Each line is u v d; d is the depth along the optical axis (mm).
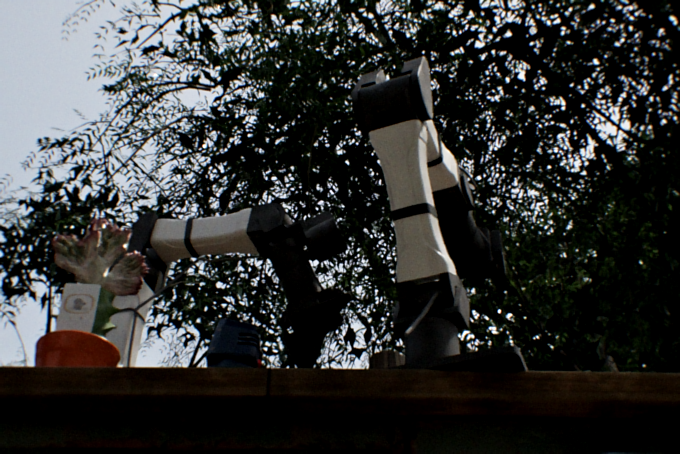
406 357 905
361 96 1016
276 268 1262
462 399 845
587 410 859
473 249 1313
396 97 998
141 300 1314
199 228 1355
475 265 1329
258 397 848
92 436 861
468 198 1229
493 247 1367
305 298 1217
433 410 865
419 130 992
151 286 1364
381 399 848
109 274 1111
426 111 998
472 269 1333
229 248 1344
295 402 856
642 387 849
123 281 1104
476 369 868
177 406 866
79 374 863
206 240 1338
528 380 855
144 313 1316
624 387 849
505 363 857
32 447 854
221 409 870
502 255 1342
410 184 980
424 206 973
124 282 1101
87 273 1099
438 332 899
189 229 1358
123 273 1114
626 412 860
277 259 1259
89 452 863
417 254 966
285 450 854
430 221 972
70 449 857
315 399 850
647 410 856
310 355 1176
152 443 855
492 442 848
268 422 869
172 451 859
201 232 1347
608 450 842
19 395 851
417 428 858
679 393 845
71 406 868
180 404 862
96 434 862
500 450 842
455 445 846
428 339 894
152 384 854
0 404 866
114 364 1019
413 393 845
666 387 849
